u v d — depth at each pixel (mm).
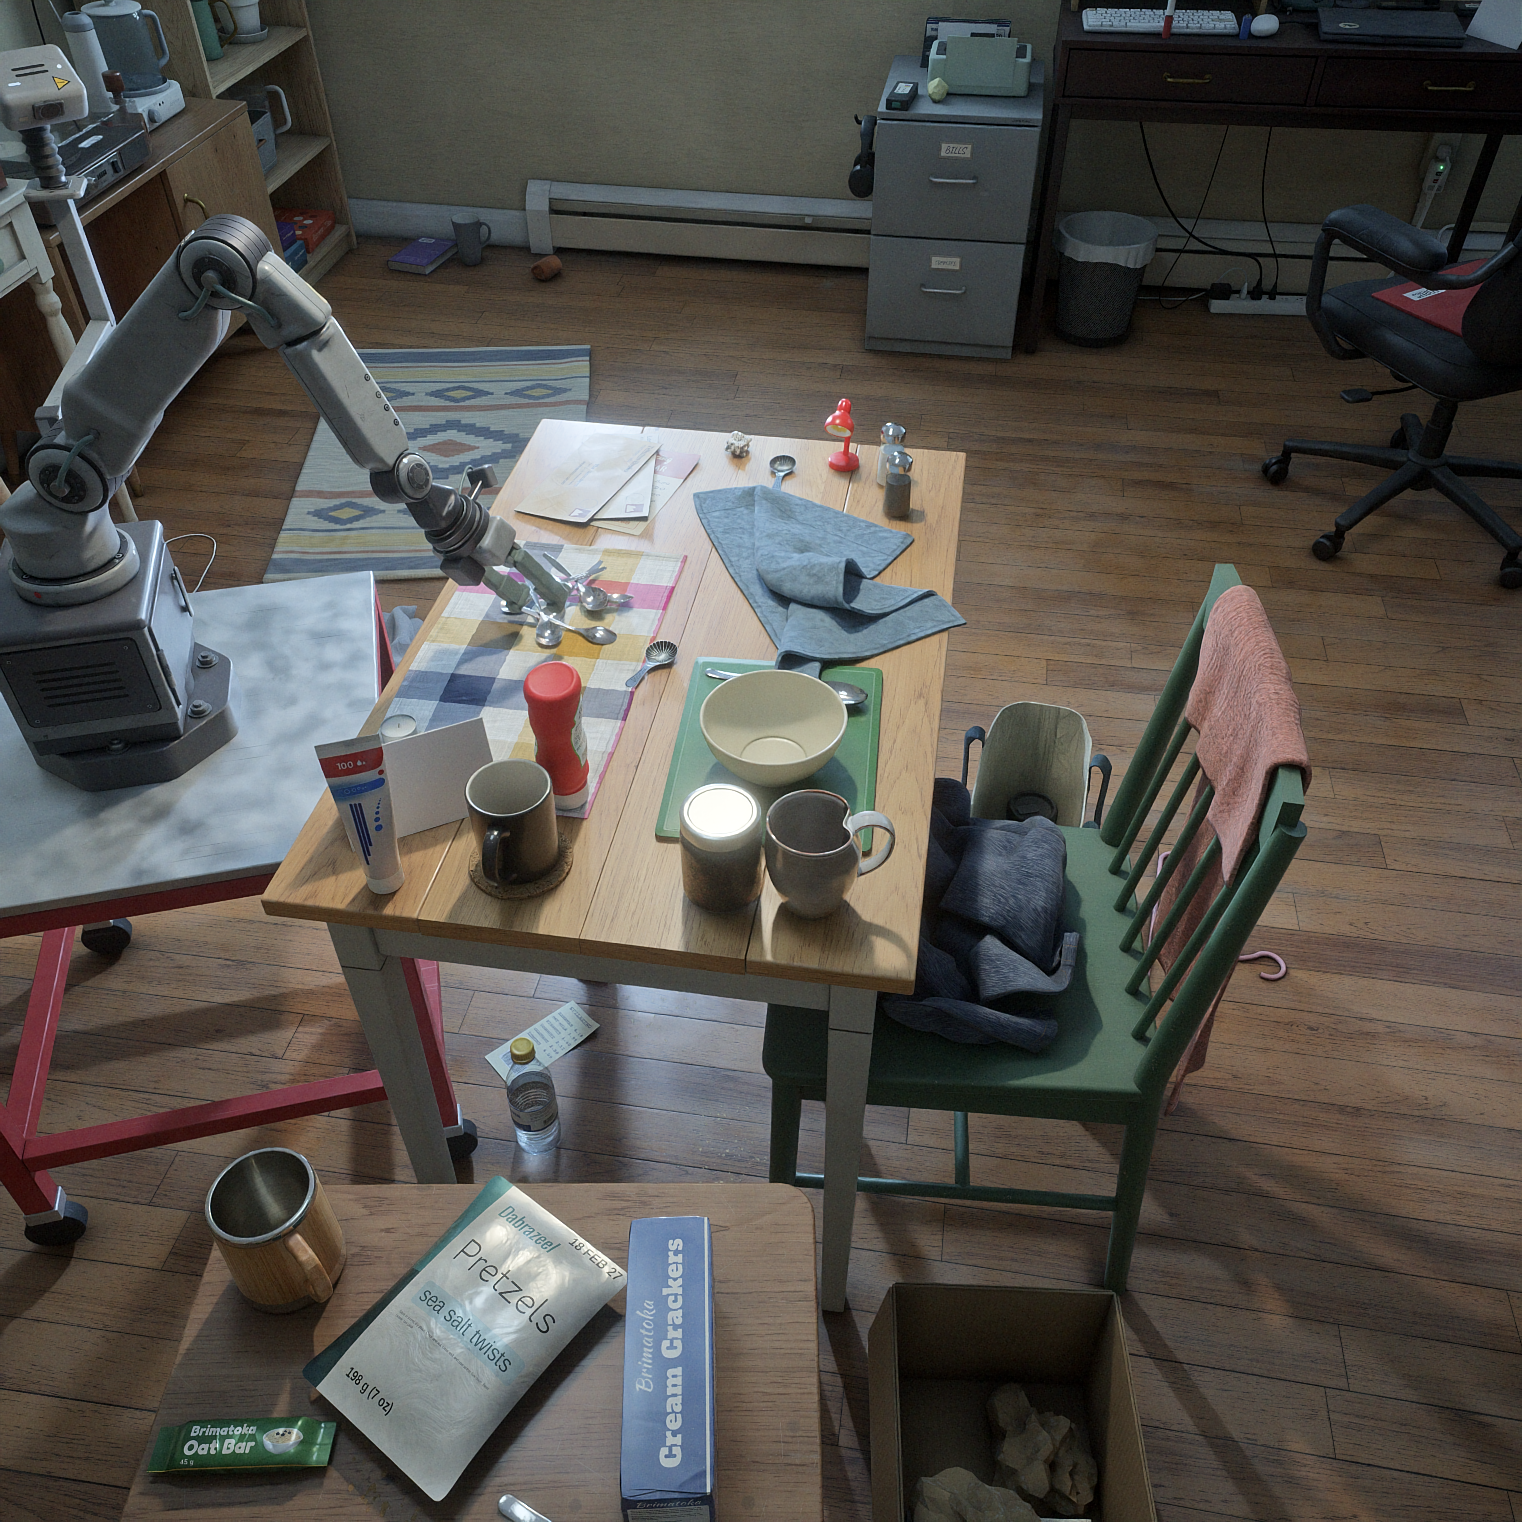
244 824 1487
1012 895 1528
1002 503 3187
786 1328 1047
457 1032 2054
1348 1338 1714
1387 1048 2039
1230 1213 1838
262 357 3734
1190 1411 1647
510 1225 1071
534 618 1600
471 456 3329
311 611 1782
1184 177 3895
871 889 1280
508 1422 996
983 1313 1548
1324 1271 1779
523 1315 1009
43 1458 1609
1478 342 2575
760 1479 967
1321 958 2167
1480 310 2544
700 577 1666
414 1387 975
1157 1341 1709
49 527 1378
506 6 3877
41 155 1594
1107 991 1547
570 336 3845
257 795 1521
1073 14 3397
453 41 3962
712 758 1409
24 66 1501
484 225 4294
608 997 2103
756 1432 991
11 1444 1621
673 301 4023
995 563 3000
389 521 3108
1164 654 2756
